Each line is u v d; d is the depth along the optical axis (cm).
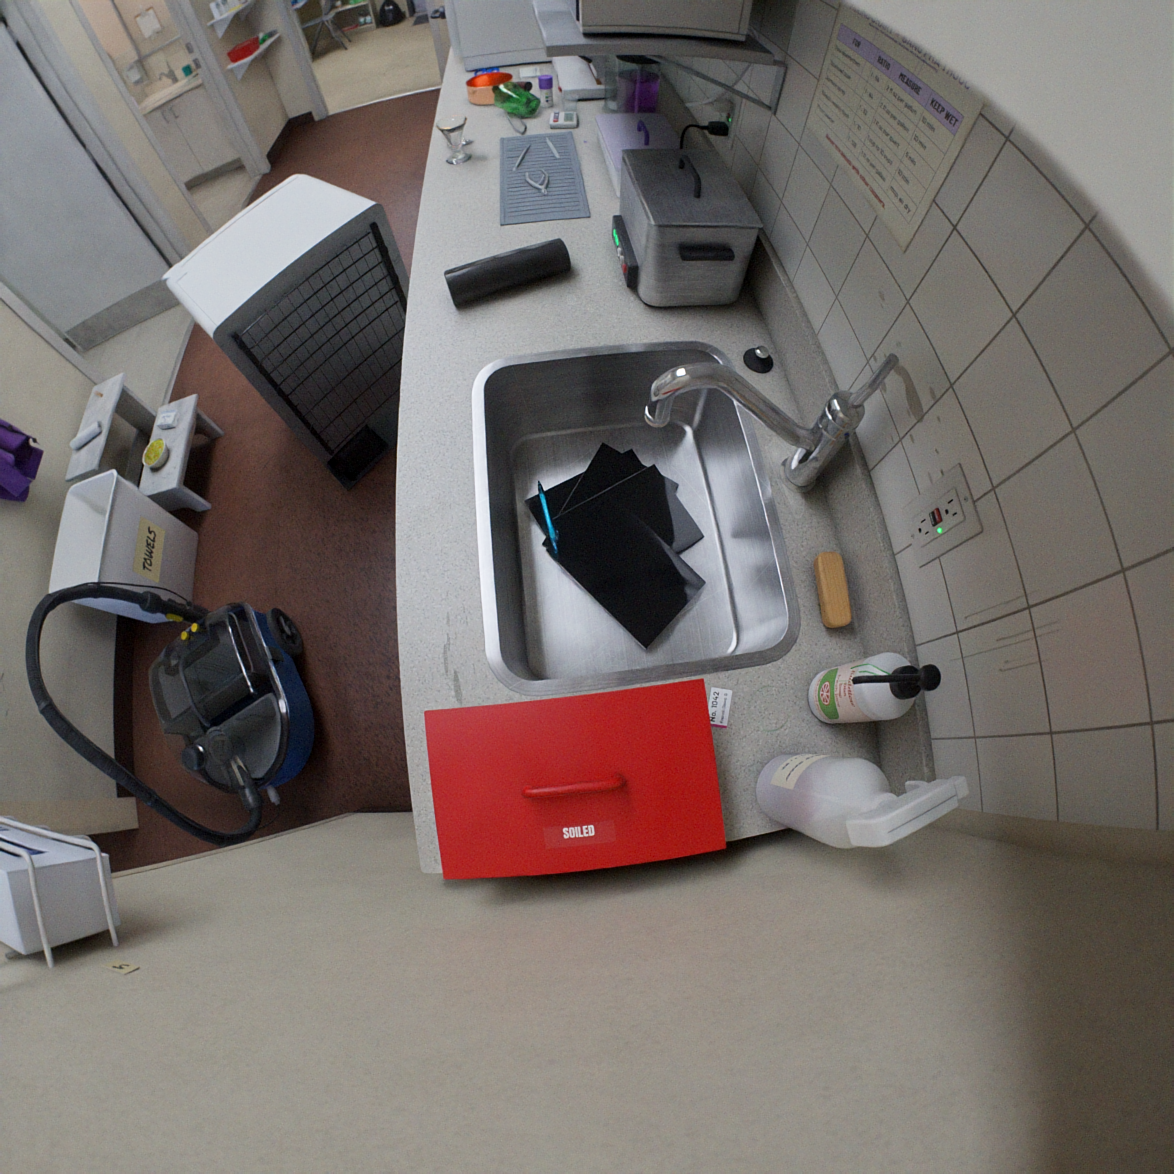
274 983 27.8
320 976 30.3
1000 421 33.9
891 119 32.6
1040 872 26.4
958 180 28.7
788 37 40.9
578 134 93.6
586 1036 23.1
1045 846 29.6
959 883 31.2
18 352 90.9
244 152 214.5
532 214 83.6
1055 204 20.2
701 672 61.2
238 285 89.4
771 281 69.5
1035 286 25.5
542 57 107.3
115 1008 17.5
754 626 74.2
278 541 163.2
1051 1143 5.3
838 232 50.2
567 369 76.0
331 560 160.9
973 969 19.1
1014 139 20.7
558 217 83.1
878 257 44.4
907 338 44.0
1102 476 24.0
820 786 41.3
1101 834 23.6
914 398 45.5
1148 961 10.7
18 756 88.7
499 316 76.3
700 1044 20.6
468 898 53.1
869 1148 9.7
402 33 320.8
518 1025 24.8
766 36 45.1
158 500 152.1
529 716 51.6
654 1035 22.3
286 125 245.4
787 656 61.6
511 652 69.0
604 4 37.2
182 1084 13.0
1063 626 29.5
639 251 68.8
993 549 37.5
